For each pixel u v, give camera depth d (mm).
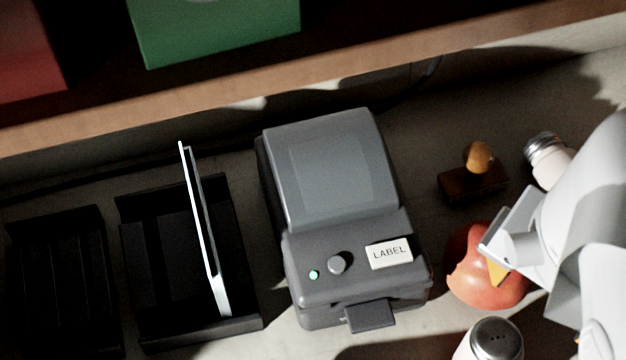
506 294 852
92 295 977
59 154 1037
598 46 1022
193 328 911
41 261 980
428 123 1022
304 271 866
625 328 419
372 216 882
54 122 471
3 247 1039
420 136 1015
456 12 458
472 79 1038
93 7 503
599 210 442
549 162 927
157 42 457
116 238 1018
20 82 467
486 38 468
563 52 1021
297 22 463
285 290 952
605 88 1005
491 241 606
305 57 461
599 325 434
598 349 429
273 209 908
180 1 435
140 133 1027
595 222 440
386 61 471
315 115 1050
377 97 1039
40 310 951
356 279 852
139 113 476
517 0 455
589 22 983
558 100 1007
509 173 974
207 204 1013
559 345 874
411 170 996
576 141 979
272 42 469
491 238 627
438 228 956
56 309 948
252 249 982
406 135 1019
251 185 1022
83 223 1025
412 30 458
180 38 457
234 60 468
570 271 516
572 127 988
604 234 433
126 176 1057
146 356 942
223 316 919
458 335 896
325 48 461
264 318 940
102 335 957
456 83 1042
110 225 1028
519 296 857
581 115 993
